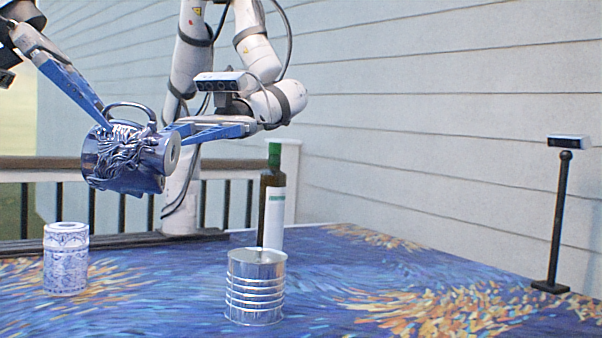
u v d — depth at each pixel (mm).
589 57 1277
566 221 1324
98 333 803
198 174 1392
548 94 1363
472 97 1552
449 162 1618
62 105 6230
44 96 7169
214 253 1308
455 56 1601
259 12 1064
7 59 655
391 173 1824
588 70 1277
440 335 883
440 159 1646
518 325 952
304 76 2238
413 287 1137
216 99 871
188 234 1379
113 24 4512
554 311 1041
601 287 1255
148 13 3799
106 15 4680
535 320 984
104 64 4734
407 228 1762
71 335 790
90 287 1004
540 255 1382
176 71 1225
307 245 1455
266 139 2271
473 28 1545
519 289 1173
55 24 6532
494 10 1490
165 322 862
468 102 1563
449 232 1622
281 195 1148
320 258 1327
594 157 1269
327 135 2113
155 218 3701
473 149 1549
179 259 1234
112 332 810
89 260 1179
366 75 1922
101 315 873
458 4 1585
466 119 1566
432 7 1667
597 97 1263
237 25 1077
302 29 2243
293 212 2284
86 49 5271
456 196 1599
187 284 1059
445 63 1631
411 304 1027
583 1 1288
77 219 5632
